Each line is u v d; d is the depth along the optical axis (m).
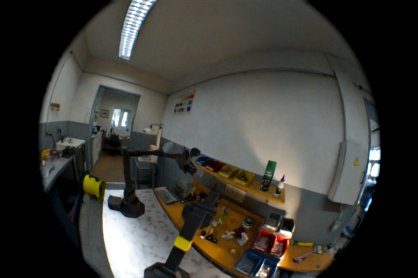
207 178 1.102
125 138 3.195
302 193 0.466
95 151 1.592
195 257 0.276
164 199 0.736
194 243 0.396
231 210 0.805
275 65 0.663
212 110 1.165
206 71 1.348
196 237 0.442
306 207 0.406
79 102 0.607
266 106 0.749
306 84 0.477
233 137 0.947
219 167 0.792
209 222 0.229
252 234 0.492
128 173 0.455
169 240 0.349
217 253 0.332
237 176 0.670
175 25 0.540
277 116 0.682
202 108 1.288
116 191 0.526
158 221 0.466
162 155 0.438
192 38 0.780
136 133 1.825
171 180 1.638
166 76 1.853
